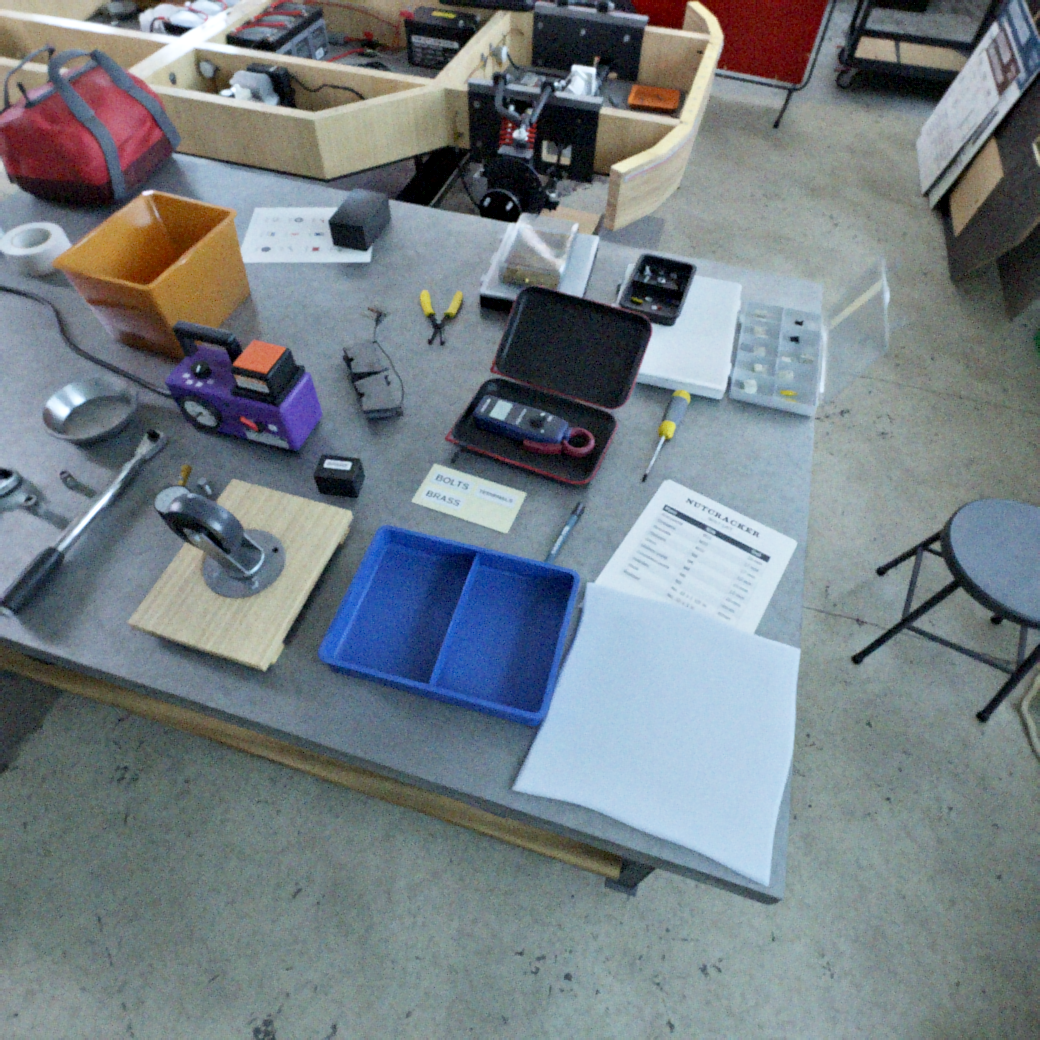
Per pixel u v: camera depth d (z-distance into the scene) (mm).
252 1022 1343
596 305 1154
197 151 2248
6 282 1335
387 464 1080
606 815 772
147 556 965
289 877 1497
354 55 2782
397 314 1307
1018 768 1681
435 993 1379
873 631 1899
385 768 806
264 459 1079
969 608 1952
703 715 843
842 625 1908
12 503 1014
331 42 2841
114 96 1467
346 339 1259
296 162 2168
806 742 1706
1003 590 1473
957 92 3429
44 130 1370
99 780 1608
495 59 2603
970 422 2408
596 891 1496
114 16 2881
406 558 970
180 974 1386
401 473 1069
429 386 1189
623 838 760
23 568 948
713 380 1181
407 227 1490
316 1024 1344
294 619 895
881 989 1402
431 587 942
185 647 883
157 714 1566
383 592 935
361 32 2852
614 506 1041
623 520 1025
